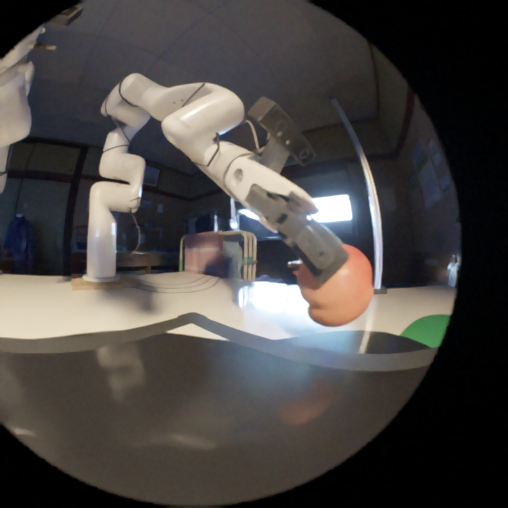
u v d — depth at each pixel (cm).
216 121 19.4
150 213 259.3
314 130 133.7
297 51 42.2
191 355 13.6
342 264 7.8
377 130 65.6
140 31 37.5
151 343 15.4
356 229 111.1
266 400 6.7
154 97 23.8
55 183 155.7
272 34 34.1
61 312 18.0
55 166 152.2
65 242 167.8
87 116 124.7
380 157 73.2
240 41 49.6
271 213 10.6
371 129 72.3
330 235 8.8
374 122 64.7
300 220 9.9
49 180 148.7
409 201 51.9
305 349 11.9
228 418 5.6
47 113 91.1
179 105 26.1
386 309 12.2
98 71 68.1
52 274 153.9
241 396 7.6
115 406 5.8
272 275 185.2
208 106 18.0
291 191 11.4
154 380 9.4
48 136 131.0
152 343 15.4
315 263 9.2
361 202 103.1
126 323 19.7
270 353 12.8
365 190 97.7
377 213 22.0
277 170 17.4
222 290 42.6
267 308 26.7
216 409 6.6
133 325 19.4
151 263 203.0
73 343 11.7
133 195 46.4
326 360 9.0
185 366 11.8
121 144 40.8
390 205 74.1
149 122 159.3
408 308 7.9
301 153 16.2
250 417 5.4
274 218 10.6
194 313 25.7
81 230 184.7
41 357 7.3
